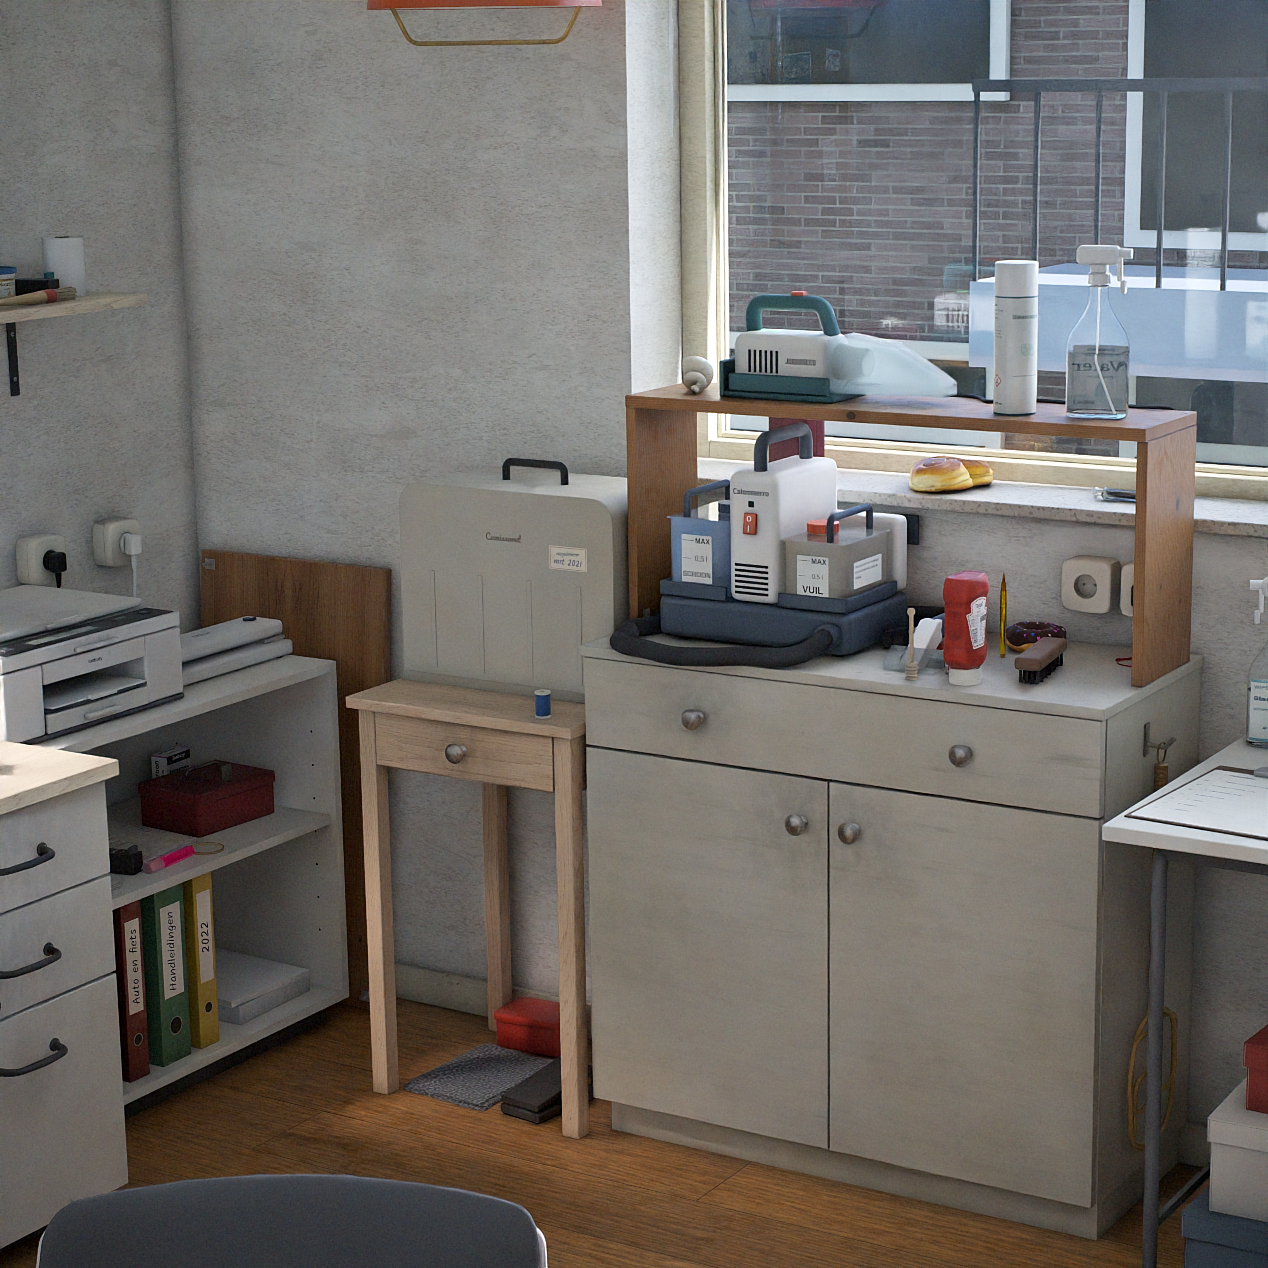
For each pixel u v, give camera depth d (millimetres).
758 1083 4421
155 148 5158
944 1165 4264
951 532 4496
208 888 4835
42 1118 4172
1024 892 4099
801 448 4465
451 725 4588
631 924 4496
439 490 4674
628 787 4447
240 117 5117
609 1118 4702
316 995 5131
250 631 5009
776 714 4271
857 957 4276
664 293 4833
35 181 4902
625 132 4681
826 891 4284
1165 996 4319
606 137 4703
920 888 4193
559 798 4498
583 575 4549
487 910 5077
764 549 4340
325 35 4978
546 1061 4948
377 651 5140
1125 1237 4208
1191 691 4280
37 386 4958
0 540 4918
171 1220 2347
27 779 4101
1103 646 4372
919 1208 4323
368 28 4924
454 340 4954
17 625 4533
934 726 4126
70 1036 4207
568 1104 4609
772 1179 4441
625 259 4729
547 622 4606
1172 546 4141
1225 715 4303
